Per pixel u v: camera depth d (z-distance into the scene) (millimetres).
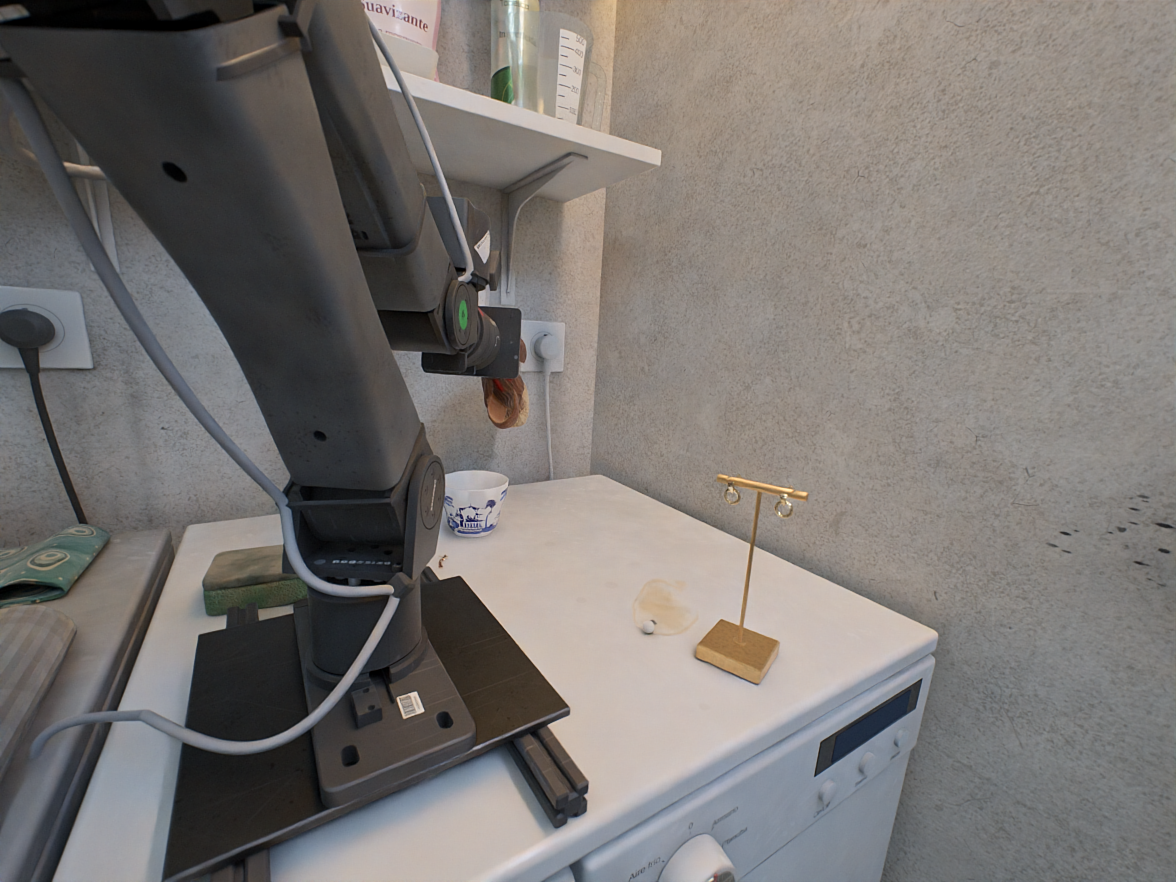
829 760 380
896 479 489
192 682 304
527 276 816
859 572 527
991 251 412
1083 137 363
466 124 525
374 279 299
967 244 426
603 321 891
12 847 233
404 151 259
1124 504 359
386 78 453
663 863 294
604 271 877
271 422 244
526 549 574
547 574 517
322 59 193
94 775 271
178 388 205
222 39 136
